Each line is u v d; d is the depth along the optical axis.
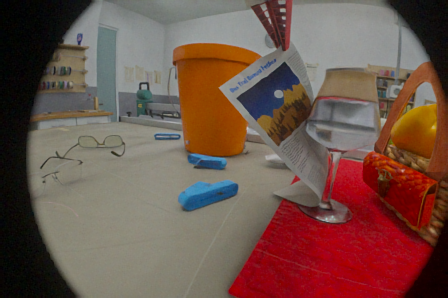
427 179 0.180
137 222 0.211
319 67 3.001
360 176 0.433
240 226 0.224
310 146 0.272
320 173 0.268
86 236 0.175
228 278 0.151
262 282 0.145
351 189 0.350
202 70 0.431
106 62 3.195
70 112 1.737
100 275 0.135
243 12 3.324
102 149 0.497
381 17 2.415
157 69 4.277
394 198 0.229
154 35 3.973
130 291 0.127
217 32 3.631
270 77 0.263
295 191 0.321
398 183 0.220
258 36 3.312
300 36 3.014
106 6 2.804
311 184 0.245
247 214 0.250
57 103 1.807
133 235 0.189
